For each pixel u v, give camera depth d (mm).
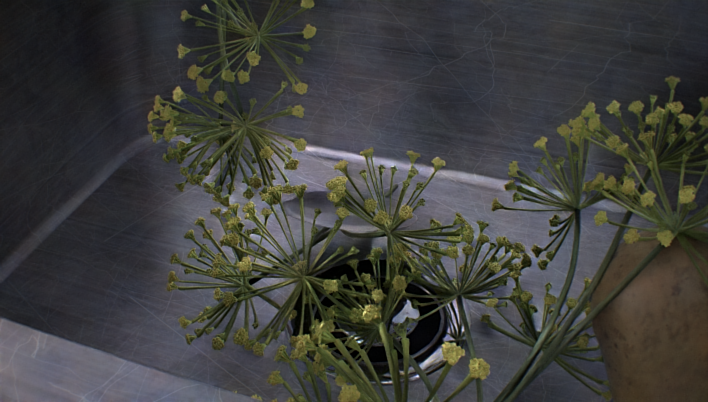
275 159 565
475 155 529
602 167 501
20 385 172
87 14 523
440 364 411
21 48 473
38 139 498
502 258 437
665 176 488
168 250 493
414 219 462
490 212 509
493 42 490
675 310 317
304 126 566
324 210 444
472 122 520
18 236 492
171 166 564
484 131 519
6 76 465
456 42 499
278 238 498
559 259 472
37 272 480
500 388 398
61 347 181
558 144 505
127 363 177
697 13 436
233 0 403
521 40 483
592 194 511
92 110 542
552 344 333
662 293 319
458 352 213
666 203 322
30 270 482
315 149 568
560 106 493
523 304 383
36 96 491
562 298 352
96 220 519
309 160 562
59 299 461
